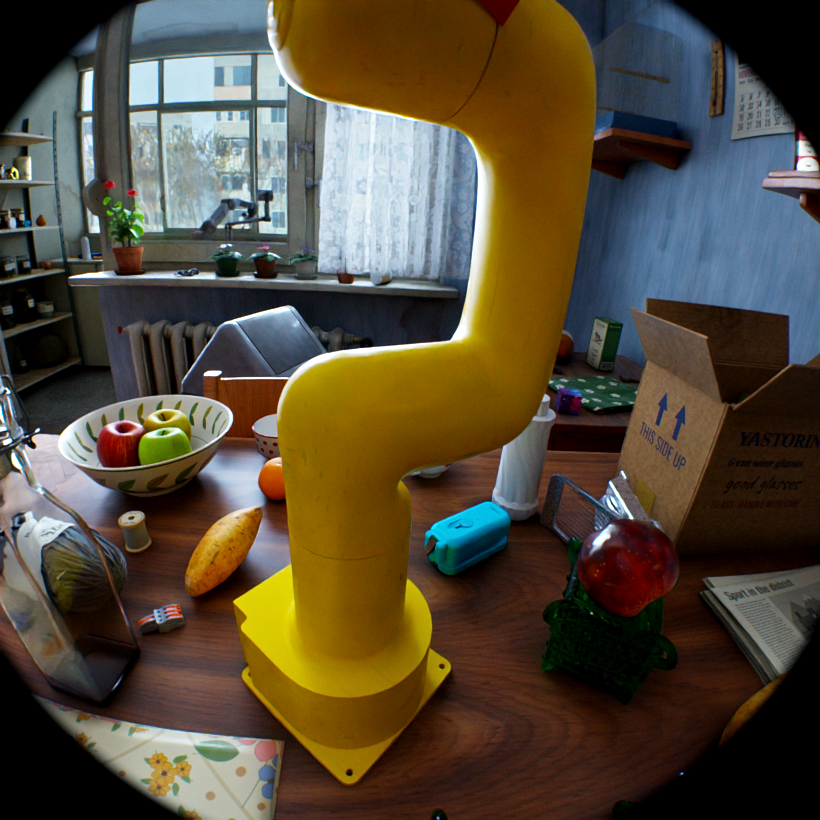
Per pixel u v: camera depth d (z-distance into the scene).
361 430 0.206
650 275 1.183
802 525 0.471
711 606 0.398
